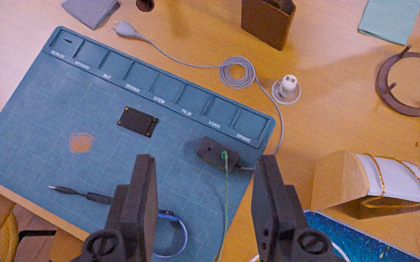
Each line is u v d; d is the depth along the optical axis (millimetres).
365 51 623
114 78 630
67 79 641
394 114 589
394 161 412
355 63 618
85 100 628
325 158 515
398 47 621
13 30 679
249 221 558
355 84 608
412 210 398
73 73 643
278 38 599
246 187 570
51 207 580
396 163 403
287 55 630
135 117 608
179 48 647
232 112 605
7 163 605
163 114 612
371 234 542
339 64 619
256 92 615
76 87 635
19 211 1312
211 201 567
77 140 608
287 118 599
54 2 690
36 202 584
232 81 617
